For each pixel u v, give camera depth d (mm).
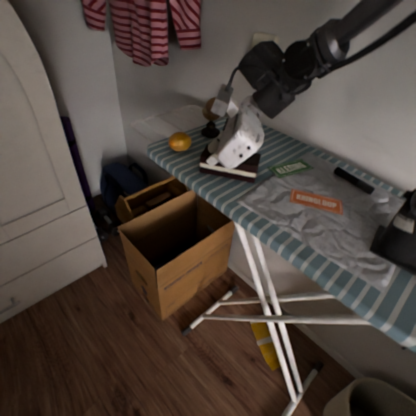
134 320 1180
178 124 1207
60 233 1049
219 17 790
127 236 1101
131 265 1150
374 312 343
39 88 729
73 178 963
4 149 757
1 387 987
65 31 1189
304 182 555
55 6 1143
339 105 650
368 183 566
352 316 523
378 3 304
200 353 1090
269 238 436
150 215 1134
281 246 424
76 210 1047
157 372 1024
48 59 1196
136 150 1668
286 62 387
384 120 587
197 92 1021
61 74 1260
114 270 1370
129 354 1069
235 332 1164
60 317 1162
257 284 787
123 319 1180
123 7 892
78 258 1188
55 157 872
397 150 594
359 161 675
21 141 776
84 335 1112
